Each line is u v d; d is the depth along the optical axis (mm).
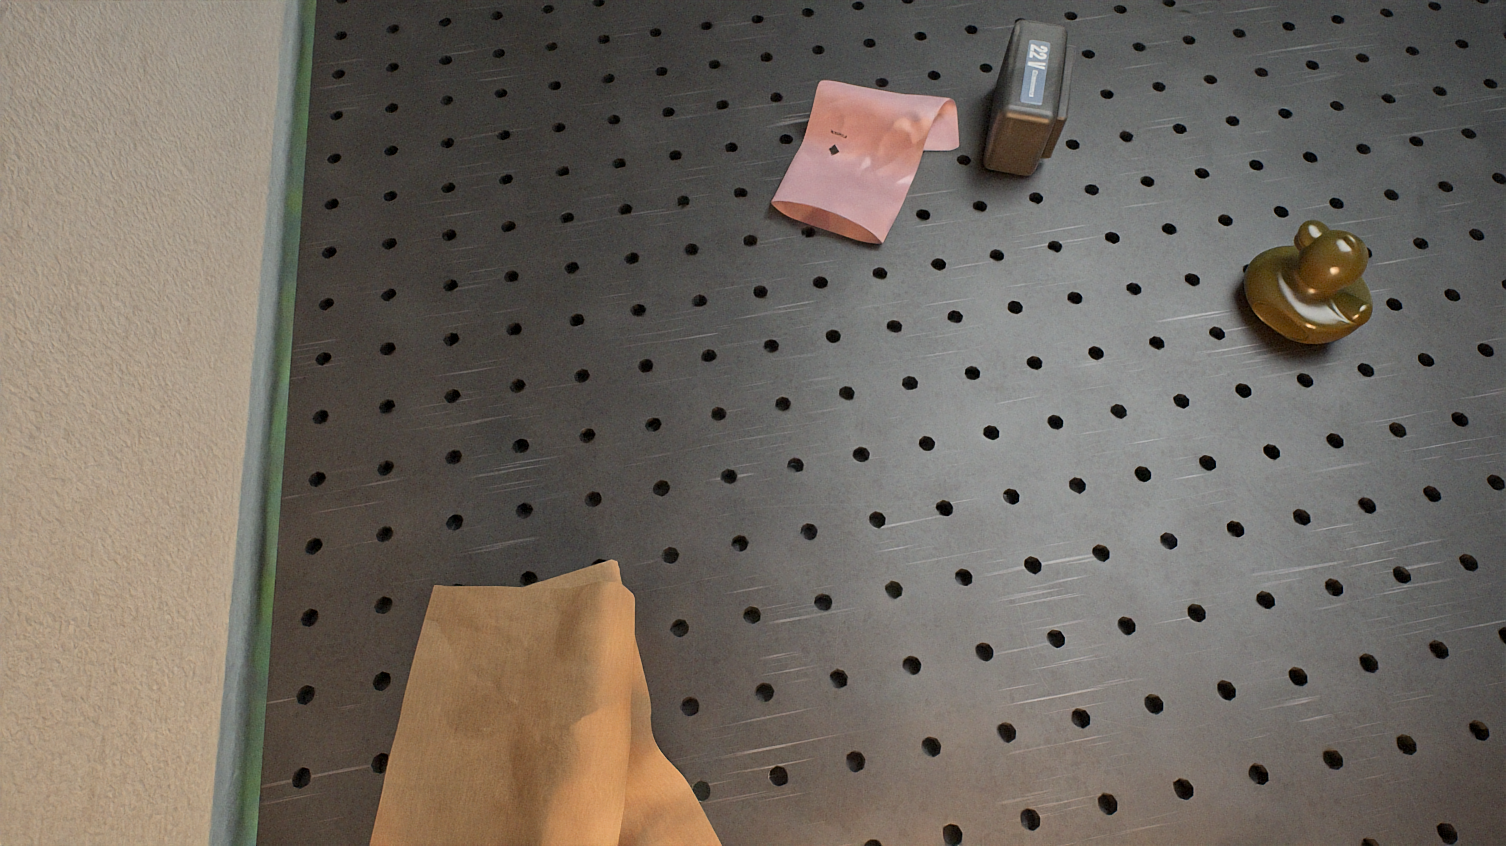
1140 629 570
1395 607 575
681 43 804
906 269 694
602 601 529
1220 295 680
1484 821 520
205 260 638
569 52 800
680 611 578
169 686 523
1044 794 528
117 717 476
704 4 826
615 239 709
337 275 696
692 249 714
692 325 673
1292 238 703
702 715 550
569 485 617
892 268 694
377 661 566
